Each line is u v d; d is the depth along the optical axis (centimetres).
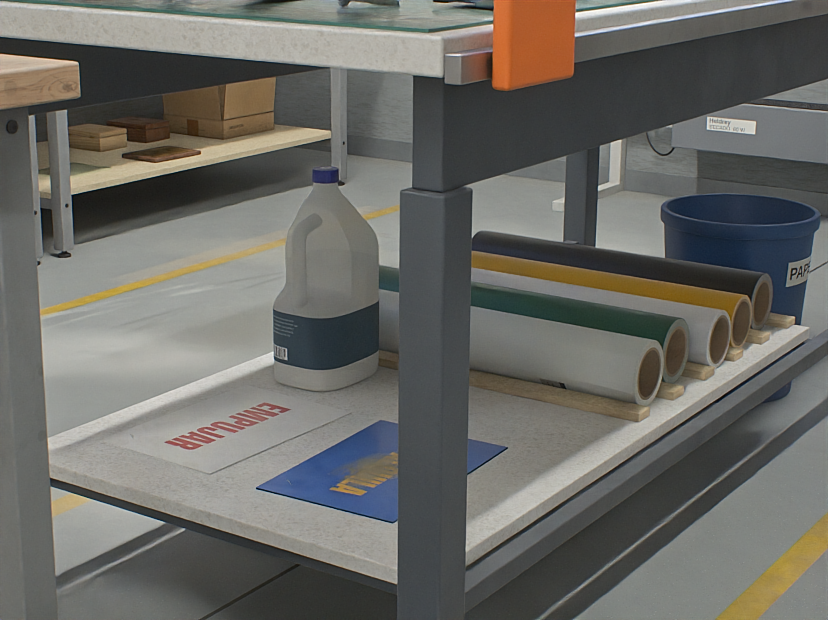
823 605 226.3
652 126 206.8
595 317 256.4
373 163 569.9
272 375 257.0
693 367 258.4
